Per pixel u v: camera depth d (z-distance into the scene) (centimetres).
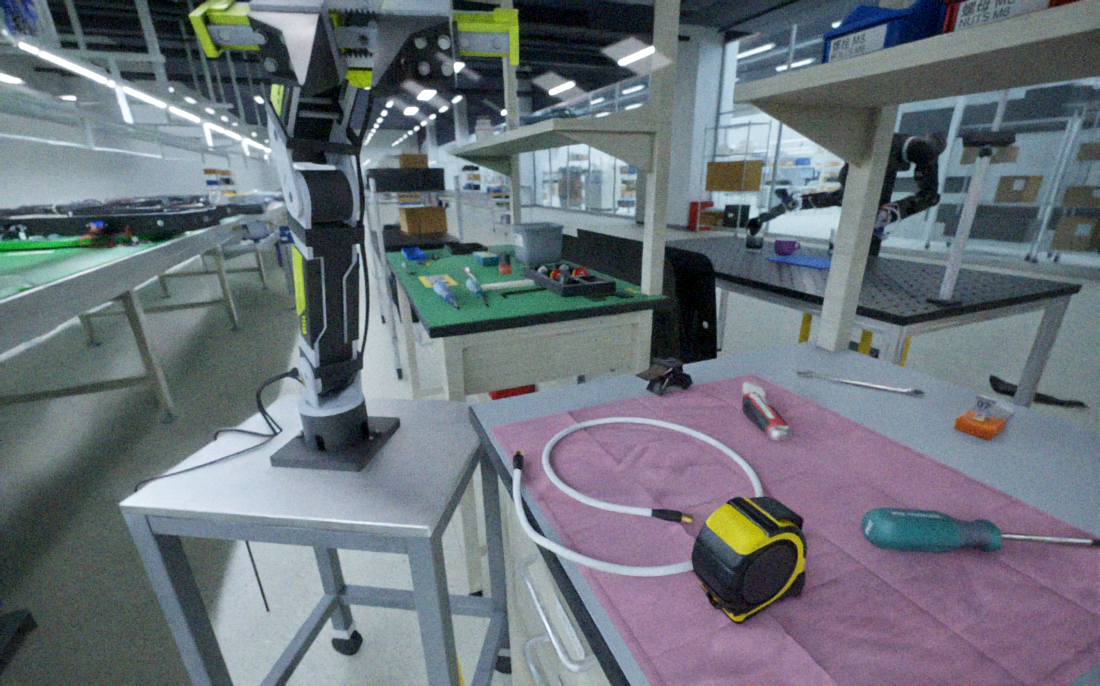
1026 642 32.9
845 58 51.6
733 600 32.8
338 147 52.6
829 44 57.1
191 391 268.4
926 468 52.3
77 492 181.6
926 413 64.4
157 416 240.1
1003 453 55.0
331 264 58.7
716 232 963.2
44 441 218.5
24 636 123.7
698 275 146.9
